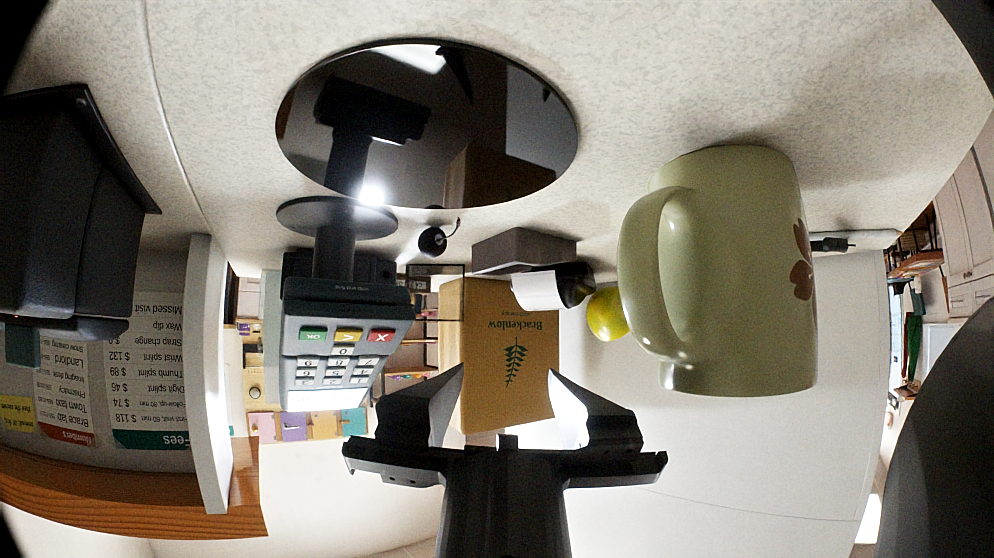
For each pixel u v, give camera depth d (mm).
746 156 128
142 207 137
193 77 63
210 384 244
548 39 83
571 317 706
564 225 276
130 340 219
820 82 73
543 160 159
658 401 543
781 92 87
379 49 79
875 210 164
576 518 646
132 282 134
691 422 493
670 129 128
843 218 196
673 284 158
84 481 103
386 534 2506
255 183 158
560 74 100
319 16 62
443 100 109
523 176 178
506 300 576
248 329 1728
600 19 73
